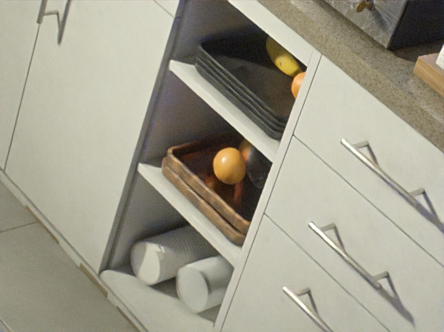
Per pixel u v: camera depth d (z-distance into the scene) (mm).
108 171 2533
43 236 2795
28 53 2662
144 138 2467
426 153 1971
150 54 2391
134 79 2434
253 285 2288
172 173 2441
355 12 2079
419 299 2024
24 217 2828
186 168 2412
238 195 2426
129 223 2570
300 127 2149
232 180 2414
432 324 2013
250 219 2368
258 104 2253
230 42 2408
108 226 2559
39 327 2559
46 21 2602
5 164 2785
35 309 2598
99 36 2489
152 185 2553
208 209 2385
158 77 2393
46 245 2773
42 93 2649
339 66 2040
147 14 2380
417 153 1983
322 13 2097
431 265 1997
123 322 2649
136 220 2581
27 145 2714
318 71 2102
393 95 1972
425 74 2006
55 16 2578
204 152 2498
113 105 2491
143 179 2520
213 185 2427
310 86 2122
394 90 1969
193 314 2576
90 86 2532
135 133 2456
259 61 2401
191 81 2341
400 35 2053
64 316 2608
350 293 2126
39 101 2660
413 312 2037
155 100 2425
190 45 2390
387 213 2044
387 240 2052
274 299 2256
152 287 2604
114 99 2486
